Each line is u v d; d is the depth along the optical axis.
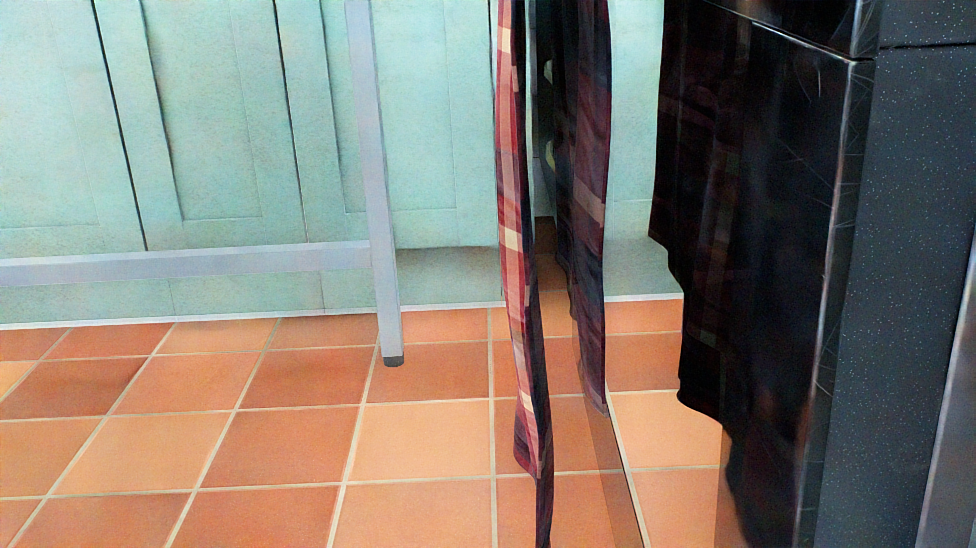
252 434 1.269
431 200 1.498
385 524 1.068
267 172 1.464
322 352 1.500
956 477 0.239
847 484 0.229
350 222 1.503
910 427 0.223
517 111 0.317
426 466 1.176
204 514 1.101
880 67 0.186
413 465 1.180
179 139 1.447
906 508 0.233
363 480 1.153
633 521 0.501
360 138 1.285
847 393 0.218
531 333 0.368
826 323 0.197
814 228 0.197
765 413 0.240
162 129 1.432
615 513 0.583
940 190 0.197
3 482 1.184
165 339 1.574
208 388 1.400
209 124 1.438
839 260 0.191
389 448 1.220
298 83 1.406
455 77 1.407
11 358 1.530
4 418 1.341
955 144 0.193
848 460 0.226
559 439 1.223
